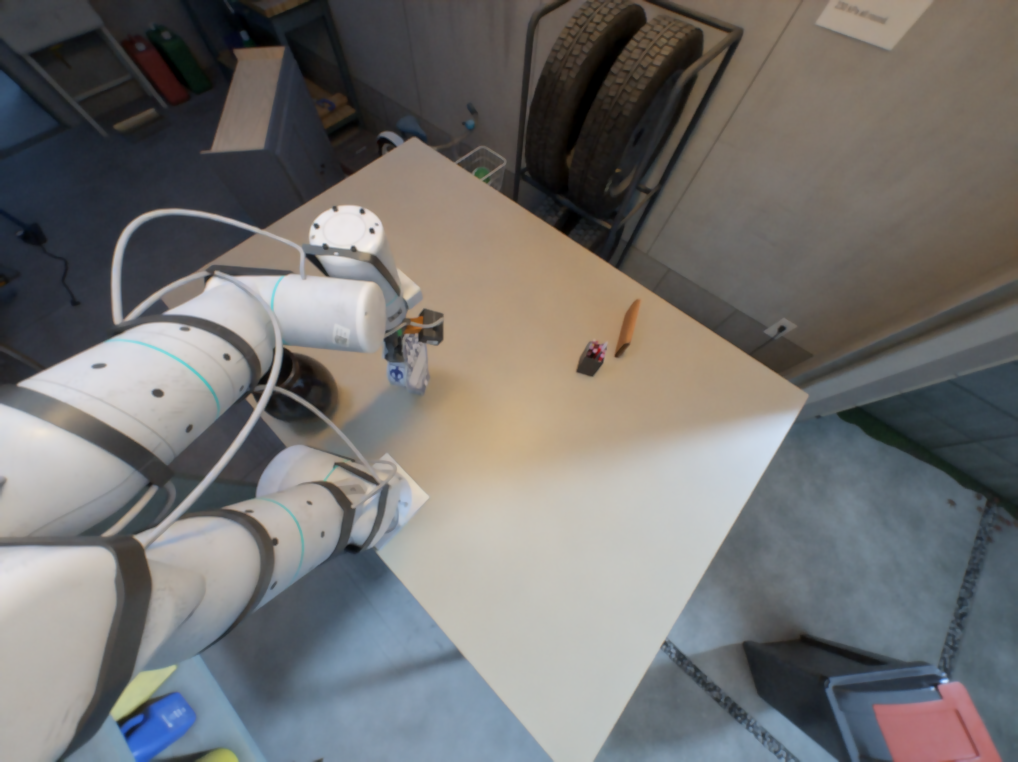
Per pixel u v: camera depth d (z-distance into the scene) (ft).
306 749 4.319
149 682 4.144
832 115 3.329
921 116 2.983
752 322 5.414
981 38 2.558
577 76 3.218
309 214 4.301
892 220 3.556
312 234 1.384
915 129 3.053
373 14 6.262
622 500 2.986
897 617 4.933
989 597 5.042
